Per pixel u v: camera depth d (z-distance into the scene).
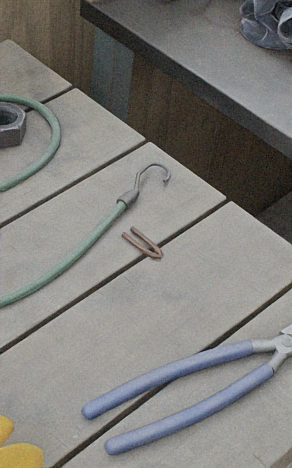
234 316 0.988
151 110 1.668
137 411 0.901
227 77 1.250
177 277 1.016
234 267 1.032
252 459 0.879
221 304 0.997
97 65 1.402
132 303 0.987
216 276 1.021
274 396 0.927
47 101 1.195
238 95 1.228
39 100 1.186
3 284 0.988
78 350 0.942
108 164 1.131
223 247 1.050
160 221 1.068
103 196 1.086
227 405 0.911
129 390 0.900
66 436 0.877
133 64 1.558
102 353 0.942
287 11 1.264
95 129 1.160
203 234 1.060
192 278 1.017
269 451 0.886
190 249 1.044
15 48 1.251
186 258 1.035
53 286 0.992
